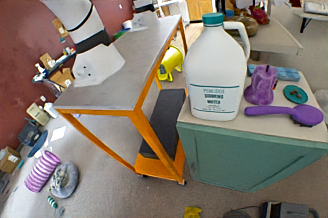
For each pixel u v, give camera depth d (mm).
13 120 1716
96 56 368
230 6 797
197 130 364
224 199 799
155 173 879
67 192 1025
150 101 1737
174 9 3607
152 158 959
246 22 411
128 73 391
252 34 436
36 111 1953
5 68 1488
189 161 602
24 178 1340
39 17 1801
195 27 3437
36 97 2108
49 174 1228
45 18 1915
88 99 357
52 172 1260
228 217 704
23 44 1685
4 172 1498
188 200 869
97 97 349
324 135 218
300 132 252
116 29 3763
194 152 493
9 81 1589
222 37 231
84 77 431
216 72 246
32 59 1910
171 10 3665
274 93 359
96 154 1376
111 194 1029
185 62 281
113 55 407
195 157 532
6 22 1306
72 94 416
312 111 242
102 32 351
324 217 430
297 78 367
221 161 487
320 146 209
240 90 267
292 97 321
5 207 1026
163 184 1005
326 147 200
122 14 3828
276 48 388
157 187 998
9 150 1514
